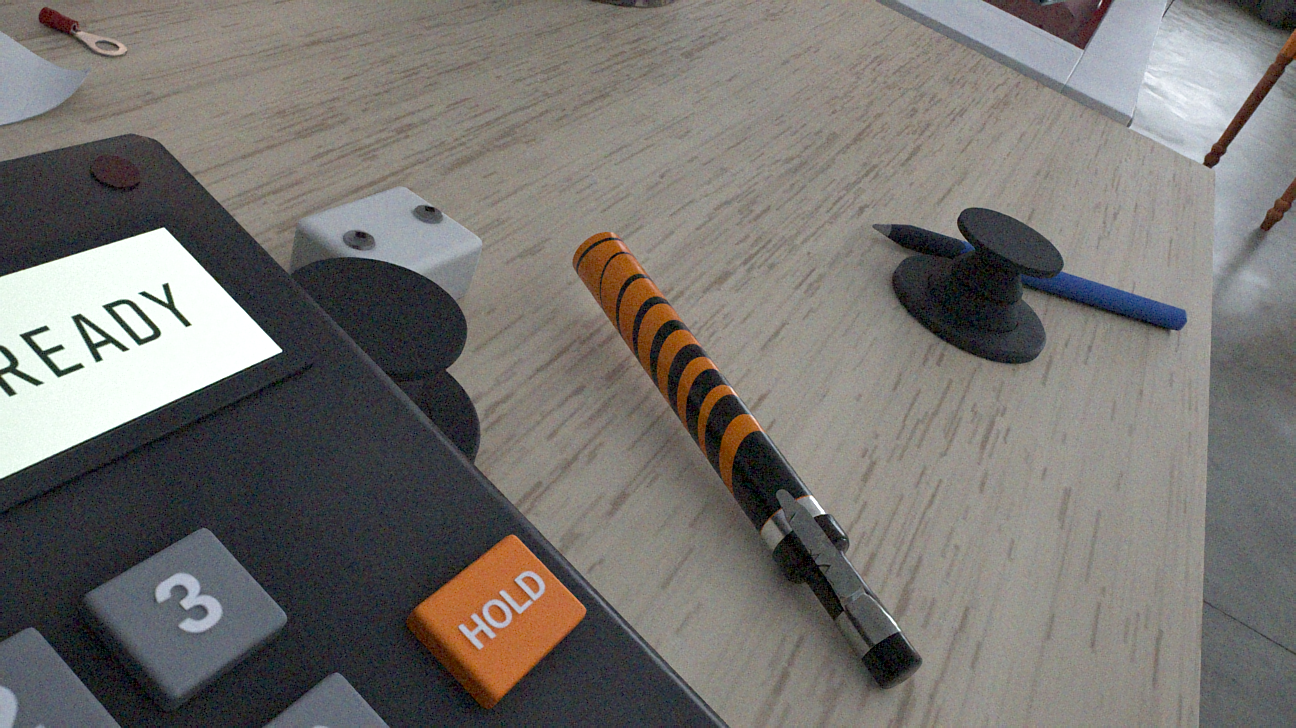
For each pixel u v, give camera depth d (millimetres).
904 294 391
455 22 456
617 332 318
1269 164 4741
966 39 717
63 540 142
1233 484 2398
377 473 174
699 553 258
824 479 297
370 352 222
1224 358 2924
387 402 185
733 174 431
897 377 352
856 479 302
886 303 389
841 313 373
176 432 161
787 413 315
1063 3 1597
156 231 181
